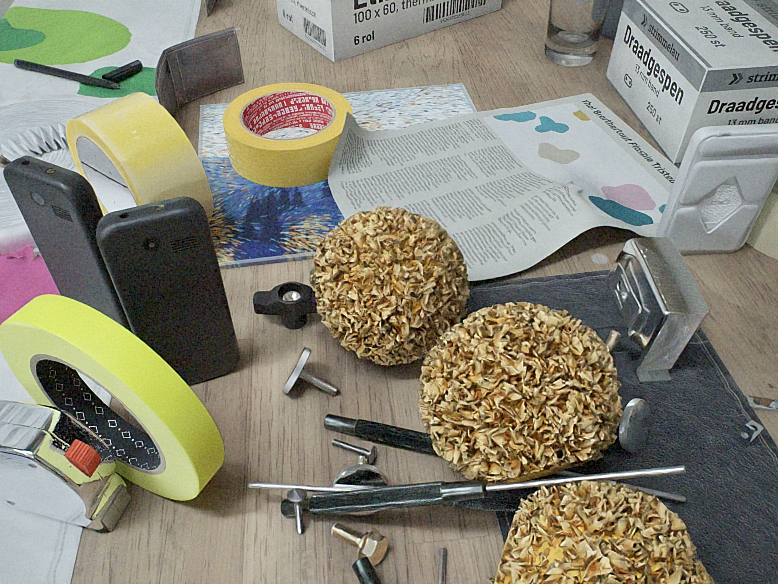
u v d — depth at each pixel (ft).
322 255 1.292
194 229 1.116
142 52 2.406
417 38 2.496
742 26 1.888
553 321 1.023
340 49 2.341
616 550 0.819
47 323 0.947
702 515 1.167
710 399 1.340
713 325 1.489
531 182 1.794
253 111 1.929
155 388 0.941
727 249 1.643
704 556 1.116
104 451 1.081
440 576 1.086
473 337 1.027
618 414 1.036
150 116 1.461
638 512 0.891
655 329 1.261
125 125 1.433
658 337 1.276
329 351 1.434
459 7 2.549
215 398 1.348
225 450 1.264
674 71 1.863
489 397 0.982
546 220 1.658
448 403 1.010
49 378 1.125
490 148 1.955
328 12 2.244
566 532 0.850
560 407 0.987
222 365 1.360
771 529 1.149
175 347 1.278
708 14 1.944
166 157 1.450
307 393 1.357
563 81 2.268
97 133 1.407
